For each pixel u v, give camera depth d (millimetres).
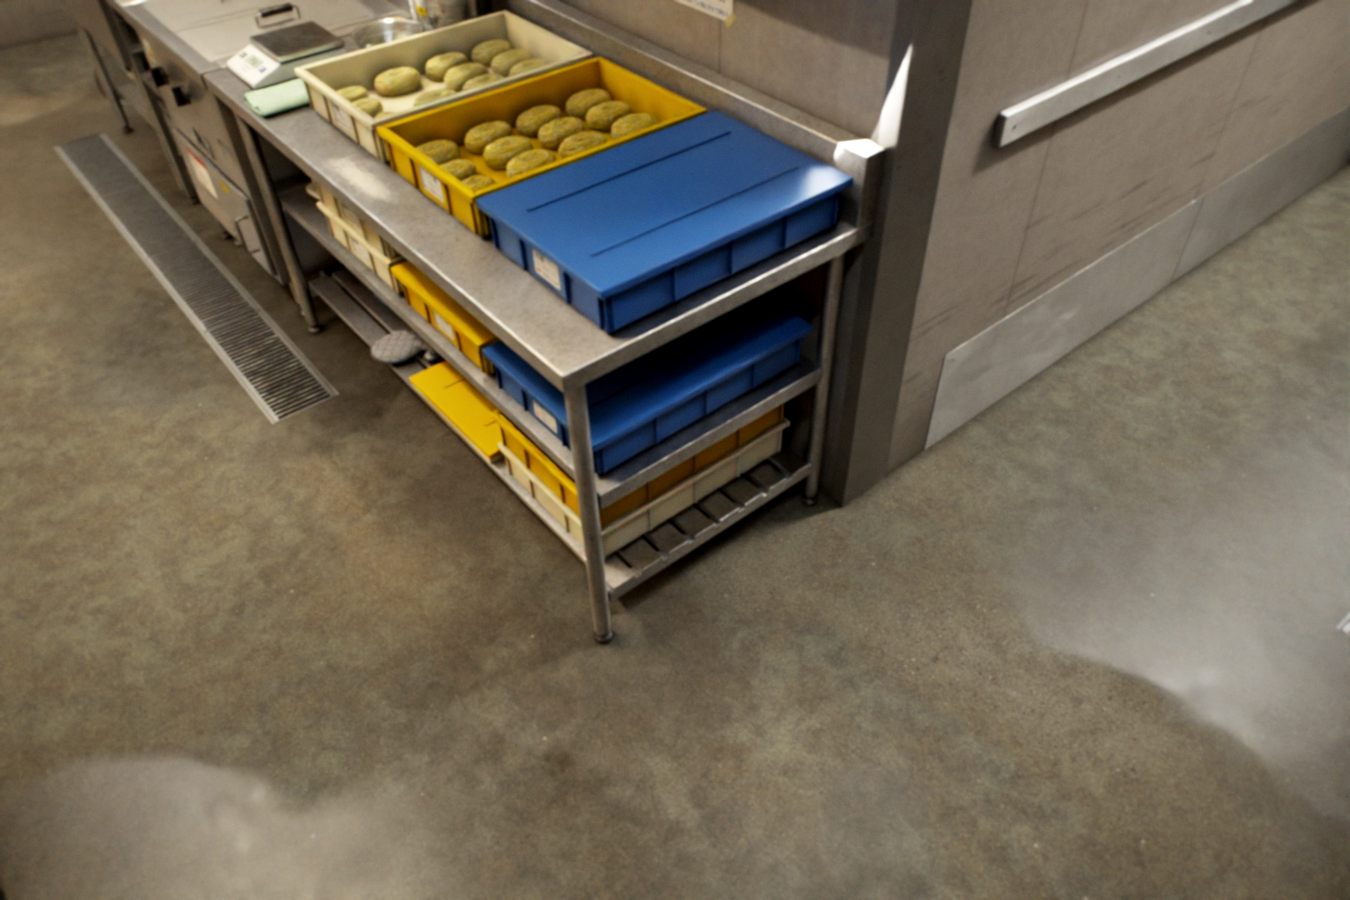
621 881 1752
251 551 2350
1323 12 2729
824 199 1798
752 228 1686
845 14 1723
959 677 2052
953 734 1955
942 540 2333
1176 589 2213
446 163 1994
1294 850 1775
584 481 1784
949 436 2603
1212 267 3175
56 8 4820
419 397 2766
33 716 2029
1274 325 2937
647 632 2151
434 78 2377
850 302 2057
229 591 2261
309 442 2634
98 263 3321
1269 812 1827
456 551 2337
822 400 2187
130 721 2014
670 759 1926
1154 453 2540
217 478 2538
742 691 2036
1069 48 1972
